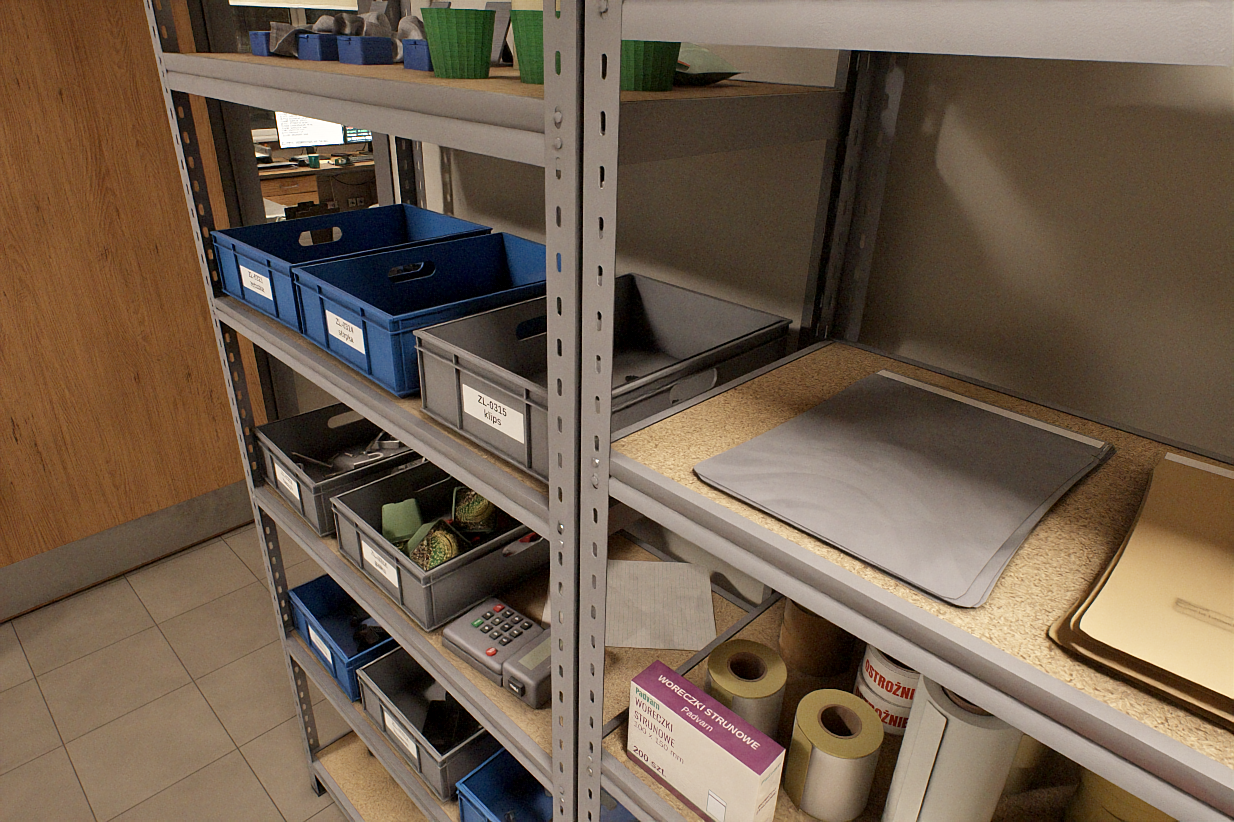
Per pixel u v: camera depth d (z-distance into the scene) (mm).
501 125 681
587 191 625
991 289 918
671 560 1388
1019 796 862
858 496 653
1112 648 478
